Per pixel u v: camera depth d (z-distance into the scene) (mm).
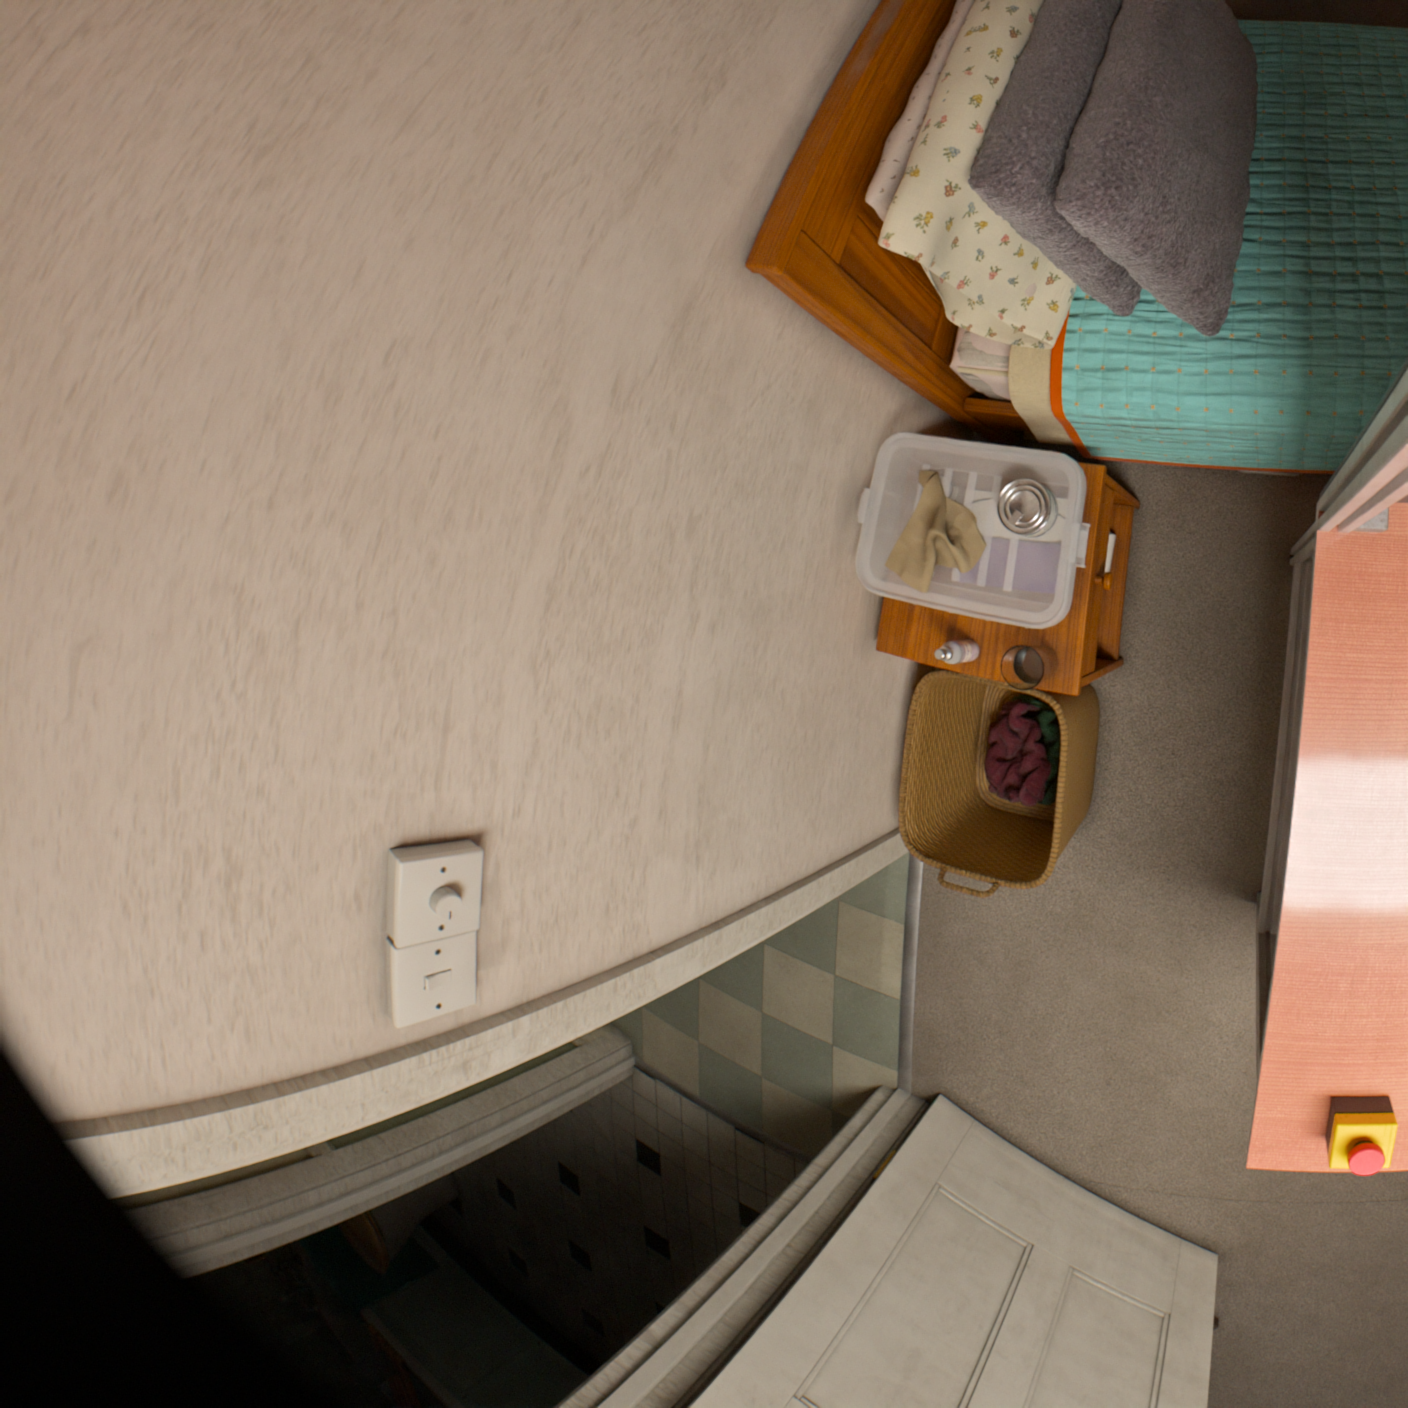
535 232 403
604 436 480
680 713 511
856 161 856
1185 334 1075
